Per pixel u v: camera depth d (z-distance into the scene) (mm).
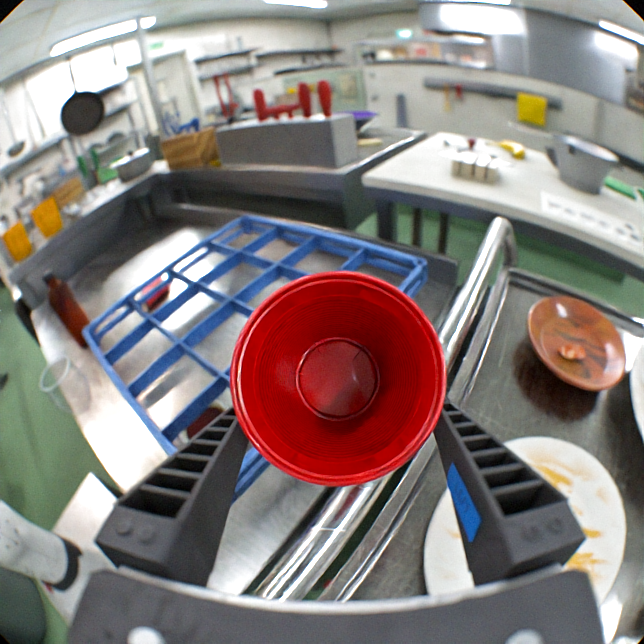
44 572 279
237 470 98
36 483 1087
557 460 226
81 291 884
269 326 118
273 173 819
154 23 2284
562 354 298
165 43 2759
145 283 647
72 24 1180
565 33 2067
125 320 719
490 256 325
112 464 439
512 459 74
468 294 283
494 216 556
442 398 100
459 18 2891
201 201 1218
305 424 151
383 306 119
